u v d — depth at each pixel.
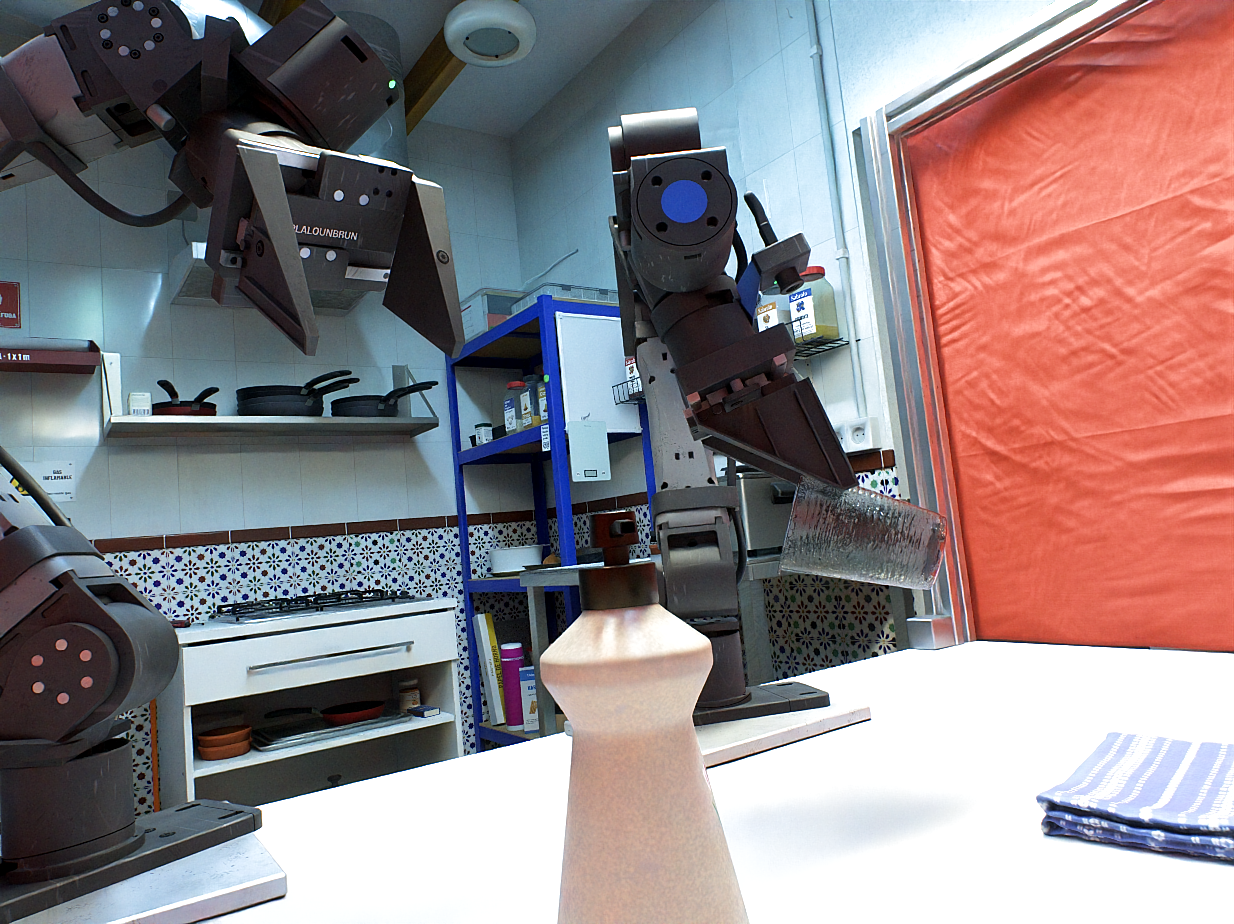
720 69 2.635
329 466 3.106
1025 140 0.959
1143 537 0.873
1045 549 0.957
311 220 0.438
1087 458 0.911
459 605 3.322
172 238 2.906
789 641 2.446
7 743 0.416
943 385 1.066
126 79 0.465
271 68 0.484
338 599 2.744
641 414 2.936
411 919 0.385
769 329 0.500
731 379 0.507
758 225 0.554
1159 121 0.852
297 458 3.044
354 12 2.793
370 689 3.042
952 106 1.010
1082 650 0.886
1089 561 0.913
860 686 0.812
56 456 2.624
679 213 0.468
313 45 0.487
